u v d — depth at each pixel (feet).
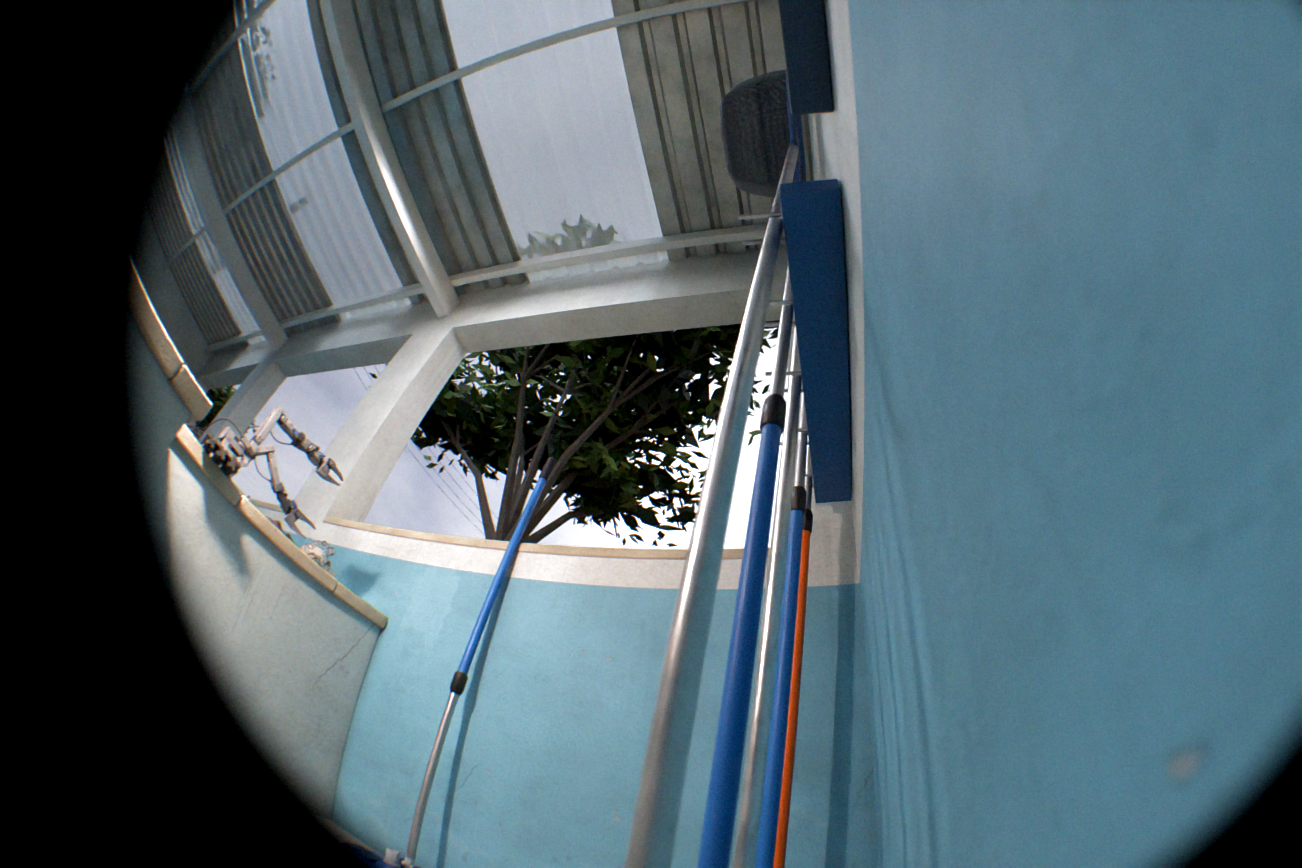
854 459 3.943
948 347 0.843
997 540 0.617
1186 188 0.217
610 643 3.908
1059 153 0.368
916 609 1.269
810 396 3.786
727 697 1.488
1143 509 0.286
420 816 2.081
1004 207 0.517
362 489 6.099
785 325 3.231
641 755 3.067
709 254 9.681
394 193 7.636
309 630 2.874
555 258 9.425
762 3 6.706
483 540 4.877
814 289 3.171
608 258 9.784
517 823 2.459
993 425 0.630
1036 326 0.472
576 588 4.386
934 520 1.030
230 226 8.355
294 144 7.347
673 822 0.744
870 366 2.201
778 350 3.036
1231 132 0.167
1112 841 0.209
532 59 7.205
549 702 3.424
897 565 1.653
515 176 8.520
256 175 7.598
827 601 4.092
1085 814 0.267
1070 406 0.407
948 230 0.762
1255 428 0.178
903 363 1.328
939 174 0.765
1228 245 0.190
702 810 2.688
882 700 2.262
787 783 2.509
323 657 2.919
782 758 2.220
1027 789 0.406
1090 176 0.326
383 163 7.222
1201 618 0.203
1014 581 0.546
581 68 7.300
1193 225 0.217
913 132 0.894
